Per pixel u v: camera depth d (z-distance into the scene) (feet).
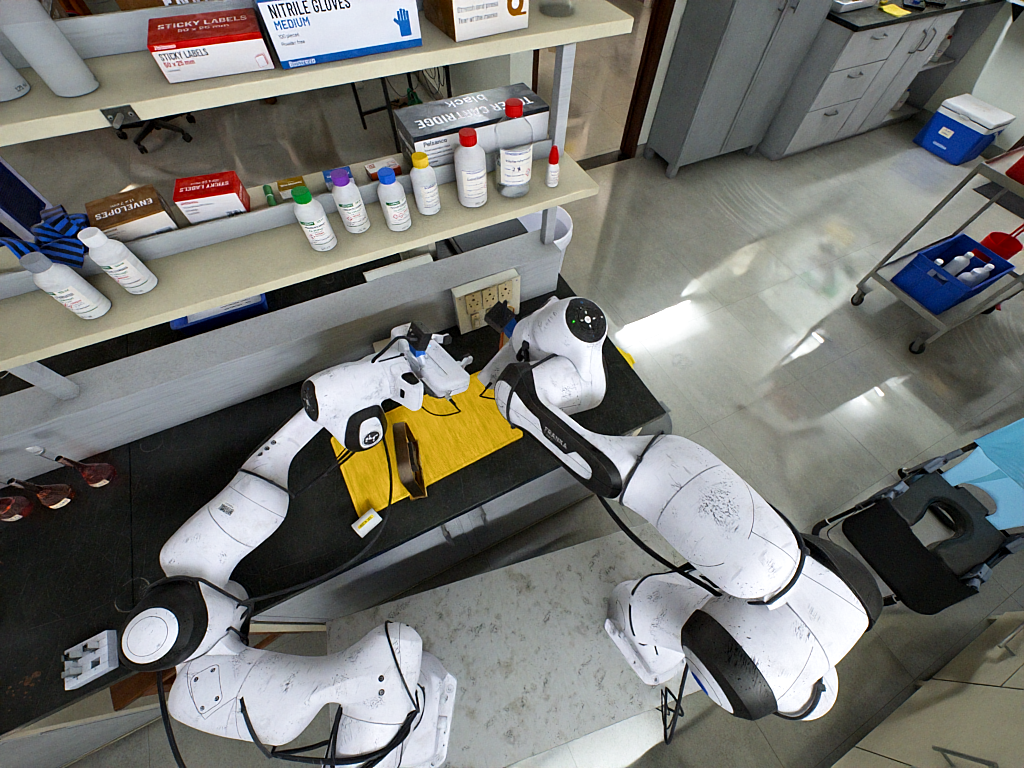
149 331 3.934
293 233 2.683
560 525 5.854
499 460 3.362
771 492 6.203
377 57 1.862
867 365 7.515
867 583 1.322
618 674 3.111
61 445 3.058
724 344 7.668
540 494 4.414
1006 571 5.709
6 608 2.711
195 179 2.633
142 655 1.749
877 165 11.062
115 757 4.424
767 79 9.198
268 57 1.733
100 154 10.229
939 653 5.169
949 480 5.306
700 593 2.052
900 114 11.950
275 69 1.771
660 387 7.126
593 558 3.538
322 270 2.552
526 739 2.896
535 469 3.331
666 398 7.013
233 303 4.124
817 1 8.181
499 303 2.434
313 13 1.673
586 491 5.578
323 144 10.755
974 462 5.084
